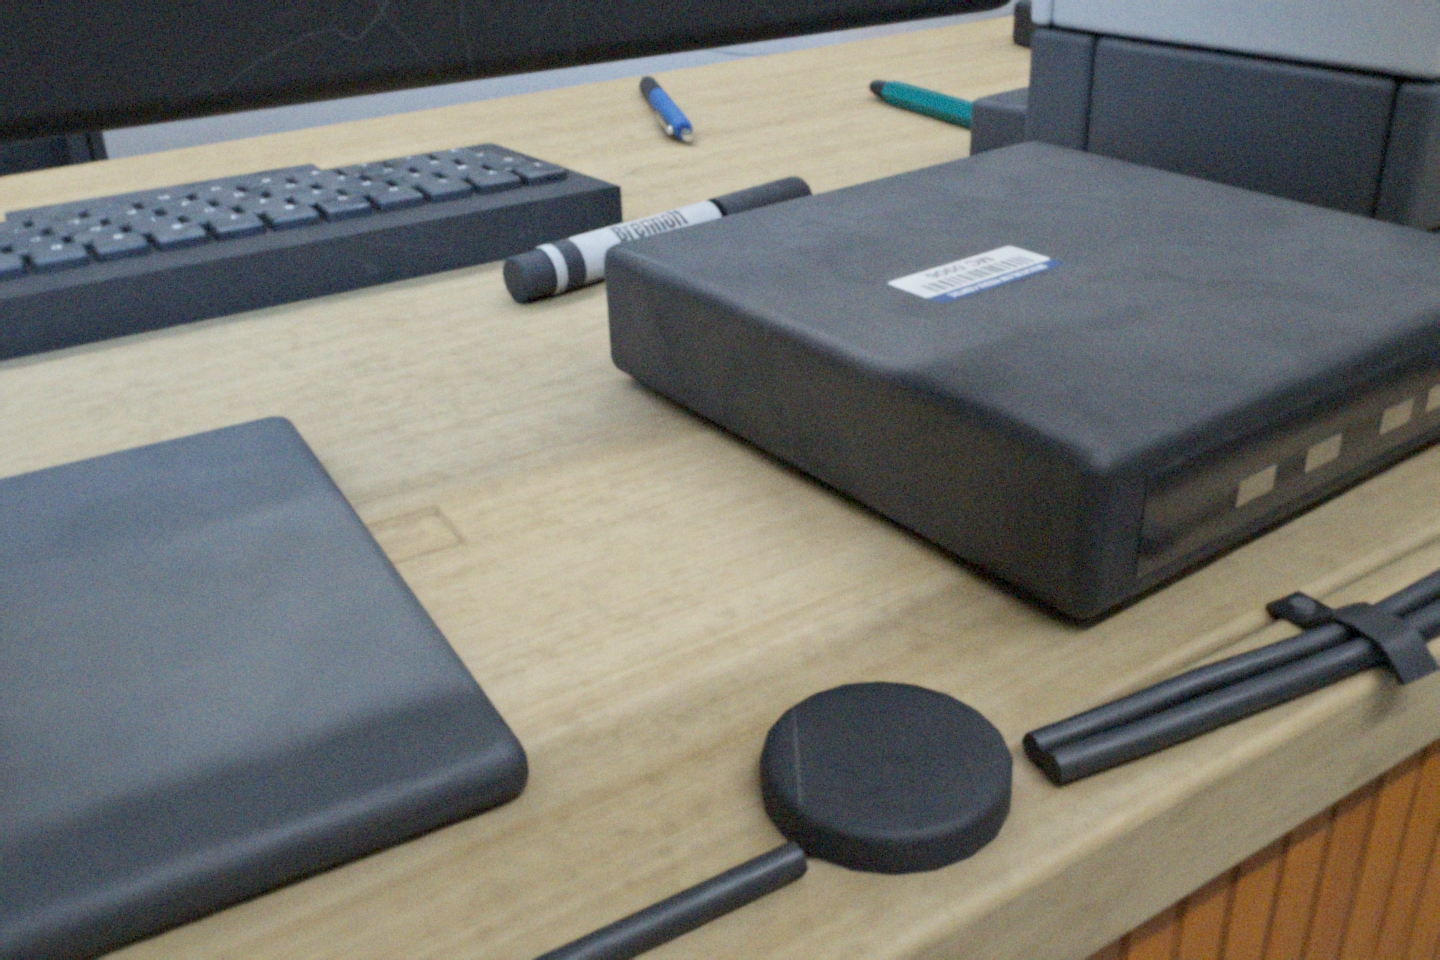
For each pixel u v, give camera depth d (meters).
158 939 0.219
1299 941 0.310
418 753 0.239
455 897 0.225
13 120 0.220
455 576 0.314
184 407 0.404
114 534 0.312
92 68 0.223
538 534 0.330
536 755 0.257
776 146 0.654
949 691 0.270
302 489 0.329
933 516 0.308
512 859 0.232
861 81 0.778
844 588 0.305
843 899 0.222
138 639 0.274
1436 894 0.347
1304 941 0.312
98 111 0.226
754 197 0.523
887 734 0.248
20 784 0.235
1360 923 0.326
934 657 0.281
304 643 0.270
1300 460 0.310
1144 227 0.390
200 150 0.682
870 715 0.252
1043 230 0.391
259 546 0.305
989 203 0.416
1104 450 0.269
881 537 0.324
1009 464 0.284
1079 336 0.319
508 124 0.711
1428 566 0.306
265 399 0.407
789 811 0.232
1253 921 0.293
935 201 0.419
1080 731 0.250
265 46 0.234
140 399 0.410
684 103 0.742
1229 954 0.292
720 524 0.332
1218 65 0.465
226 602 0.285
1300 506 0.319
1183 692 0.260
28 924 0.208
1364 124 0.432
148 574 0.296
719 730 0.262
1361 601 0.294
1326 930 0.316
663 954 0.213
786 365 0.336
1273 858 0.287
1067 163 0.453
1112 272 0.358
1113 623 0.289
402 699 0.253
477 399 0.402
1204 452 0.284
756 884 0.220
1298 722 0.260
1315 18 0.434
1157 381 0.296
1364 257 0.362
